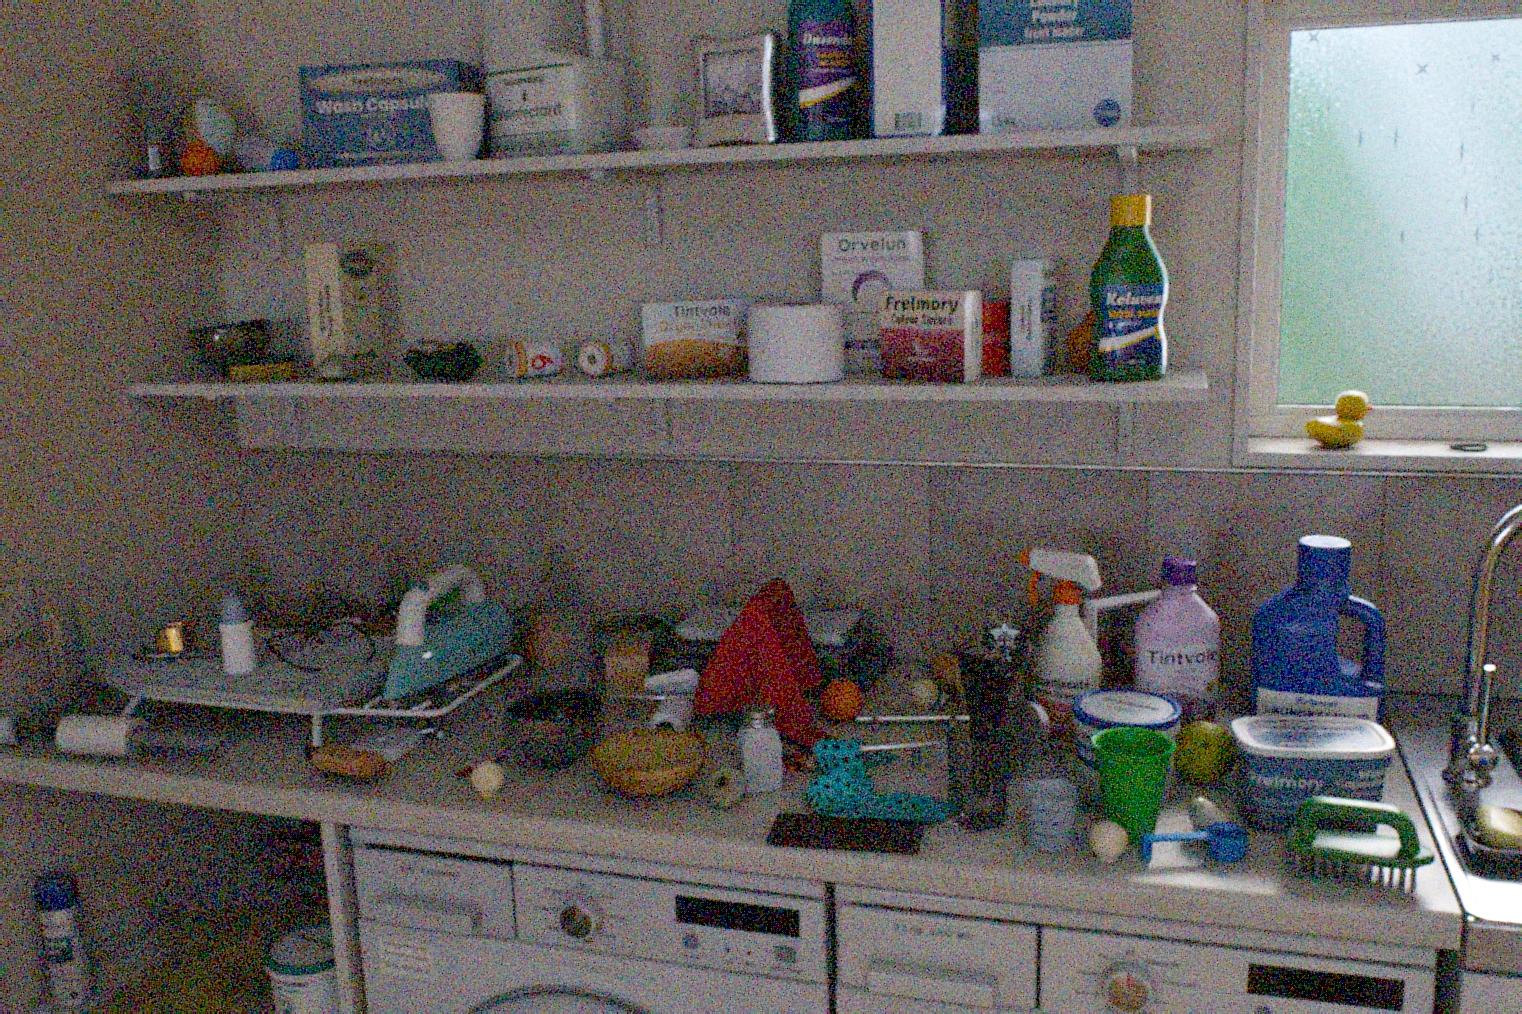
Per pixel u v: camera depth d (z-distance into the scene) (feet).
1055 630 5.385
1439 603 5.840
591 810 5.017
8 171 5.998
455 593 6.891
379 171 6.074
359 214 7.076
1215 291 5.897
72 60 6.325
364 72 6.343
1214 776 4.991
